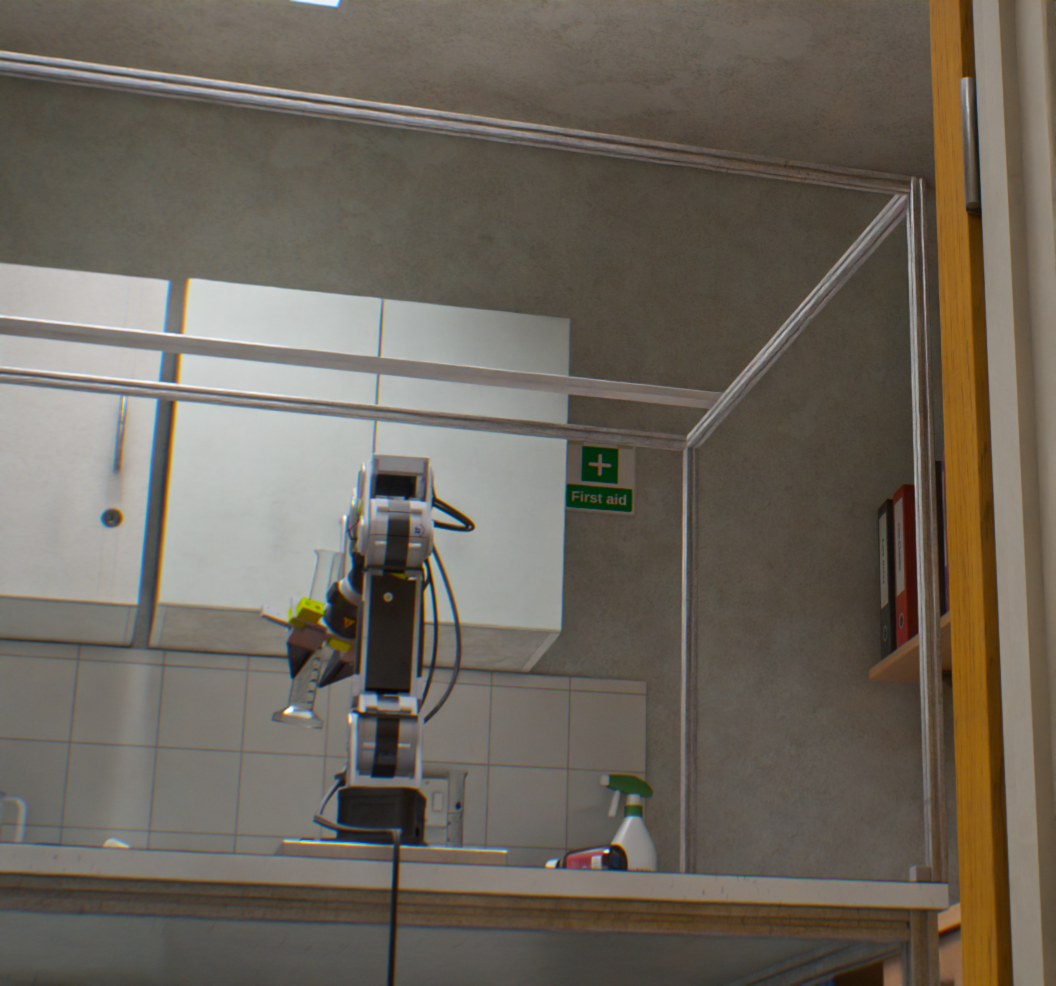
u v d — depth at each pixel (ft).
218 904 7.840
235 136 15.454
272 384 13.829
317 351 11.572
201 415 13.623
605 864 12.476
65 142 15.061
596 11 14.555
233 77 15.219
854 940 8.625
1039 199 5.172
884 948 8.872
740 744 15.039
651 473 15.527
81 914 7.757
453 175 15.857
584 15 14.597
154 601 13.742
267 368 13.855
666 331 15.939
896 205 9.930
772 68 15.288
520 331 14.459
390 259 15.489
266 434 13.707
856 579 15.717
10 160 14.898
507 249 15.785
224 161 15.365
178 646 14.032
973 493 5.347
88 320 13.685
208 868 7.838
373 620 8.788
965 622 5.282
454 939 9.200
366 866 8.020
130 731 13.835
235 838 13.805
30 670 13.777
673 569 15.330
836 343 16.319
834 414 16.114
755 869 14.768
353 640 9.892
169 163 15.237
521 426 12.402
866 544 15.834
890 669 15.114
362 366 11.654
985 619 5.218
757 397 15.976
